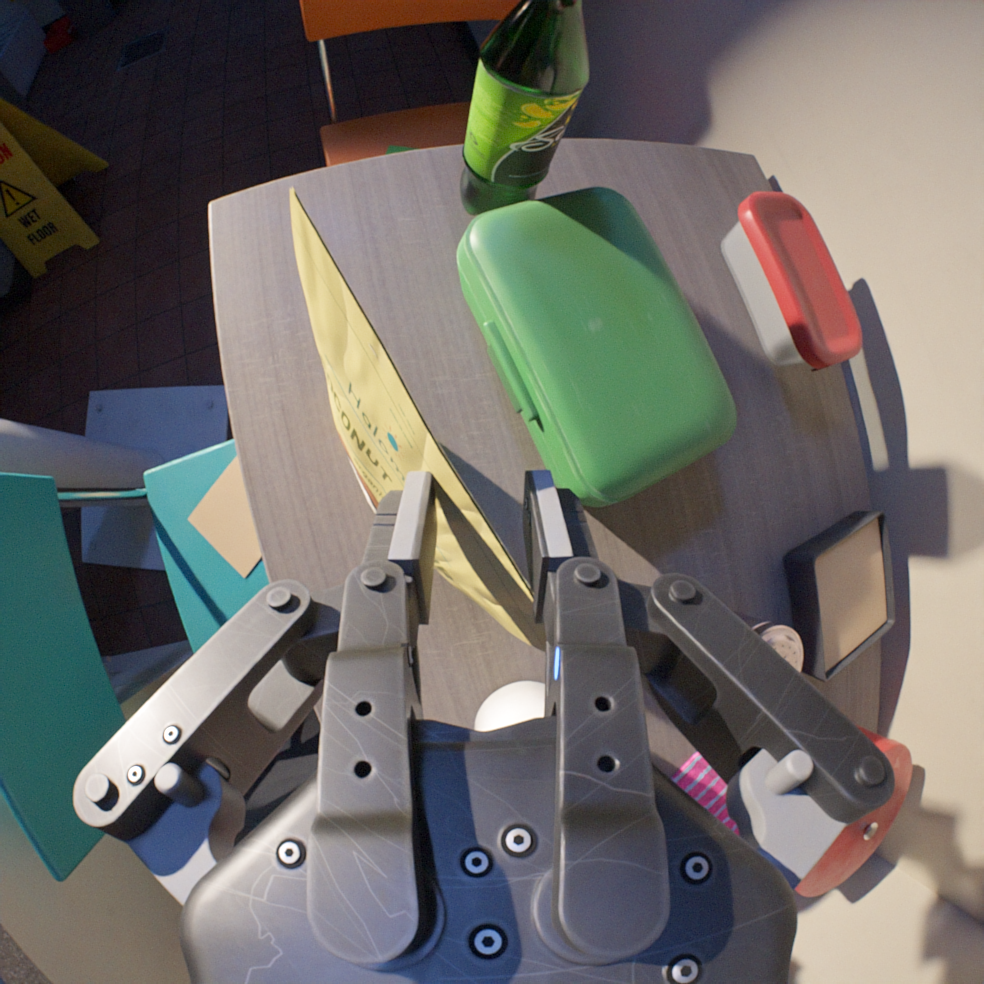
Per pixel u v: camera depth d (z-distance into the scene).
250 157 0.977
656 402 0.258
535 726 0.060
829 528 0.363
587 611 0.076
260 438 0.289
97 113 0.864
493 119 0.200
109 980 0.160
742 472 0.352
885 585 0.350
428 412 0.309
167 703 0.055
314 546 0.294
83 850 0.206
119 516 0.892
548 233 0.251
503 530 0.316
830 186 0.328
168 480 0.533
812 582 0.323
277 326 0.293
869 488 0.409
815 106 0.291
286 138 0.996
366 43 1.041
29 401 0.847
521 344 0.251
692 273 0.352
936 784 0.302
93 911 0.207
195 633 0.532
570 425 0.250
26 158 0.525
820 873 0.270
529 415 0.266
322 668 0.081
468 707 0.307
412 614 0.087
